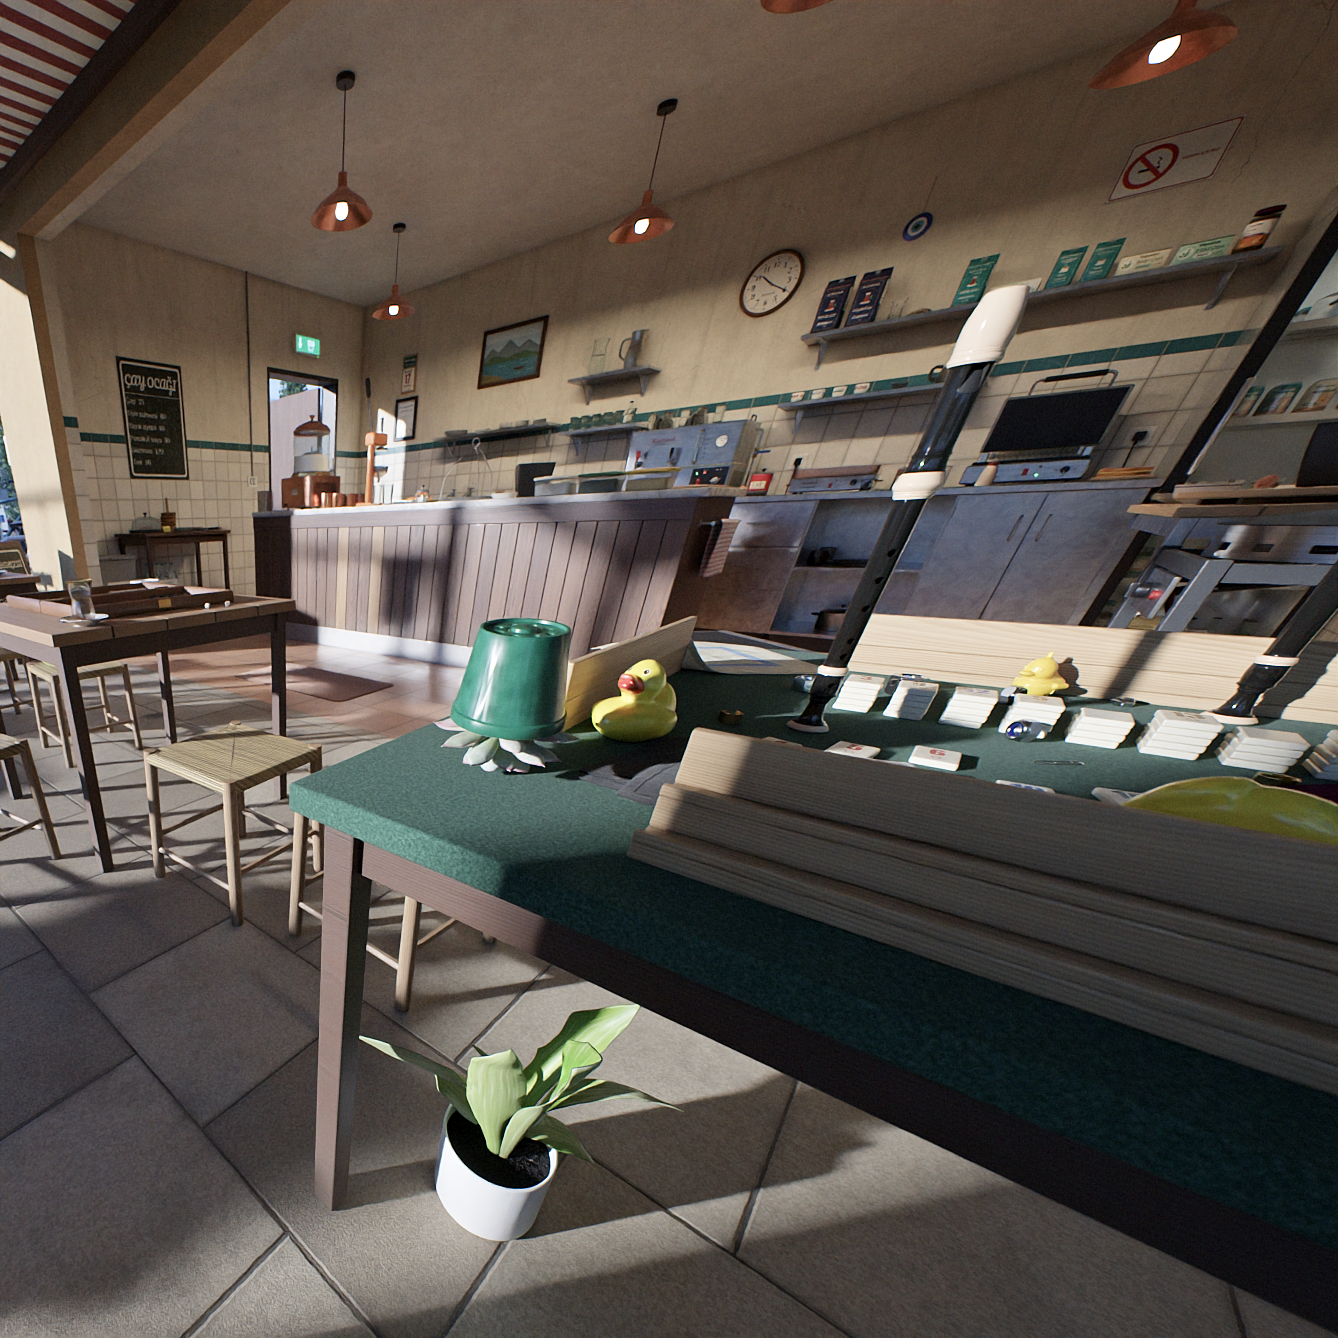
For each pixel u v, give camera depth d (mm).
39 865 1612
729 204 3669
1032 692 632
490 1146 730
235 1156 852
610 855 370
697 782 375
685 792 356
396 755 538
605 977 375
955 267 3146
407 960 1034
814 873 323
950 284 3175
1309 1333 637
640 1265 714
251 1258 733
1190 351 2754
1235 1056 221
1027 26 2538
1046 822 273
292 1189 808
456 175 3501
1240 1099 209
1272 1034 213
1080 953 261
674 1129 869
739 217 3657
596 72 2719
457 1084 786
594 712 556
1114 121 2704
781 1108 894
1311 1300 215
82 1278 719
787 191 3481
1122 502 2685
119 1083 970
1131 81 2161
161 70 2194
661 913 315
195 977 1193
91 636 1284
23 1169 844
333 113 2933
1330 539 1263
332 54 2562
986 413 3229
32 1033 1073
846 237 3379
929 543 3516
